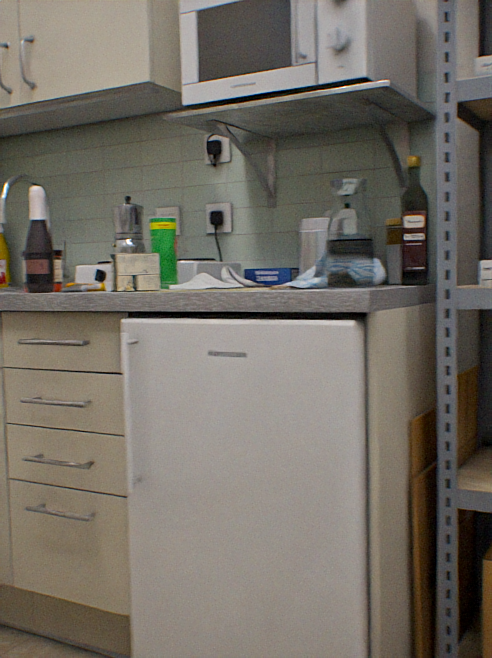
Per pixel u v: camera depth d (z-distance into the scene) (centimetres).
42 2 205.8
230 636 154.1
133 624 166.7
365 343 141.7
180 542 158.6
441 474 150.2
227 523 152.4
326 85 160.1
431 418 167.9
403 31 174.5
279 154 206.2
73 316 174.1
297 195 204.4
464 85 142.8
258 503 148.4
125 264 168.7
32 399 176.7
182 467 156.9
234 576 152.5
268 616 149.2
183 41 175.1
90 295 165.9
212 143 212.4
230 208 214.0
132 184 231.6
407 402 155.2
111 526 173.0
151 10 190.7
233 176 213.8
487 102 159.3
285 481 145.1
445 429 149.1
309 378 140.9
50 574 183.8
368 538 144.3
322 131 197.6
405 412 154.1
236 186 213.6
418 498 155.9
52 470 181.0
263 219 210.1
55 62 205.0
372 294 135.8
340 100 162.8
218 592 154.7
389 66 166.2
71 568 180.2
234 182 213.8
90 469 174.9
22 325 182.4
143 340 159.5
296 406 142.7
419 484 156.6
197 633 158.1
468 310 184.8
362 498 139.5
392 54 167.9
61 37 203.3
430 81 184.5
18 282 258.7
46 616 194.8
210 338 151.2
